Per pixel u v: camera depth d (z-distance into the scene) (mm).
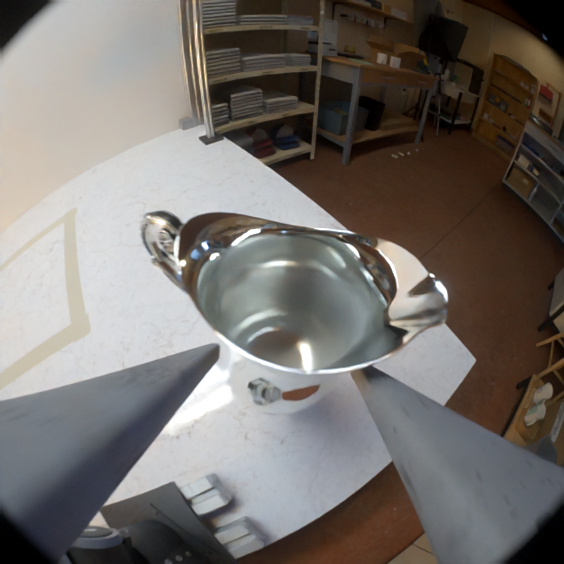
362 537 593
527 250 1465
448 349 338
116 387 56
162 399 60
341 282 150
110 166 664
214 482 223
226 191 546
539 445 380
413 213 1599
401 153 2118
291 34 1342
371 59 1600
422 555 354
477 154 2465
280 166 1878
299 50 1494
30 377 287
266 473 252
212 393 310
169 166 625
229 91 1279
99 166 675
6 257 455
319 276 164
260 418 293
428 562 296
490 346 1036
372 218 1548
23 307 367
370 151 2098
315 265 159
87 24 282
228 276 144
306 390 134
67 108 469
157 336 353
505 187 1989
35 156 490
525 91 1653
